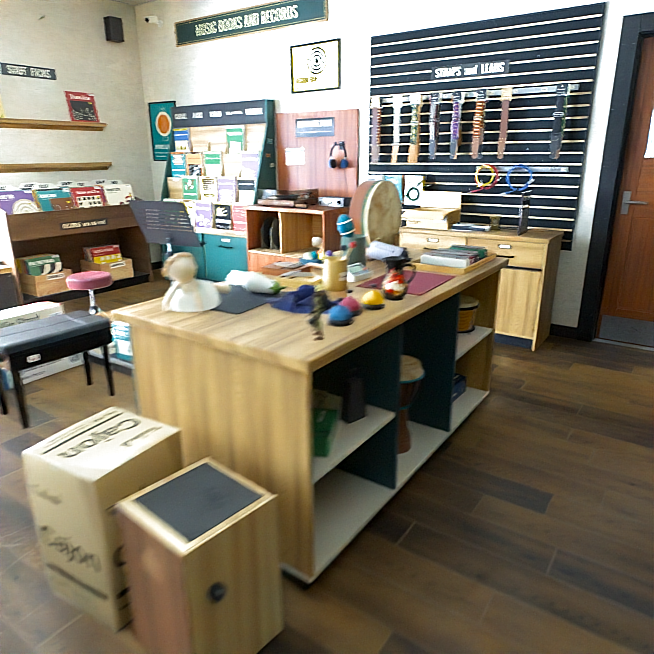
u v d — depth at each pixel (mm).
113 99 5744
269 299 1918
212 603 1305
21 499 2180
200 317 1731
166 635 1370
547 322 3964
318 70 4666
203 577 1263
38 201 4880
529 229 3865
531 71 3700
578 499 2155
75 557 1570
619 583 1733
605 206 3649
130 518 1341
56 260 5153
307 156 4950
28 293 5019
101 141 5714
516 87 3781
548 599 1673
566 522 2021
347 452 1695
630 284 3782
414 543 1918
